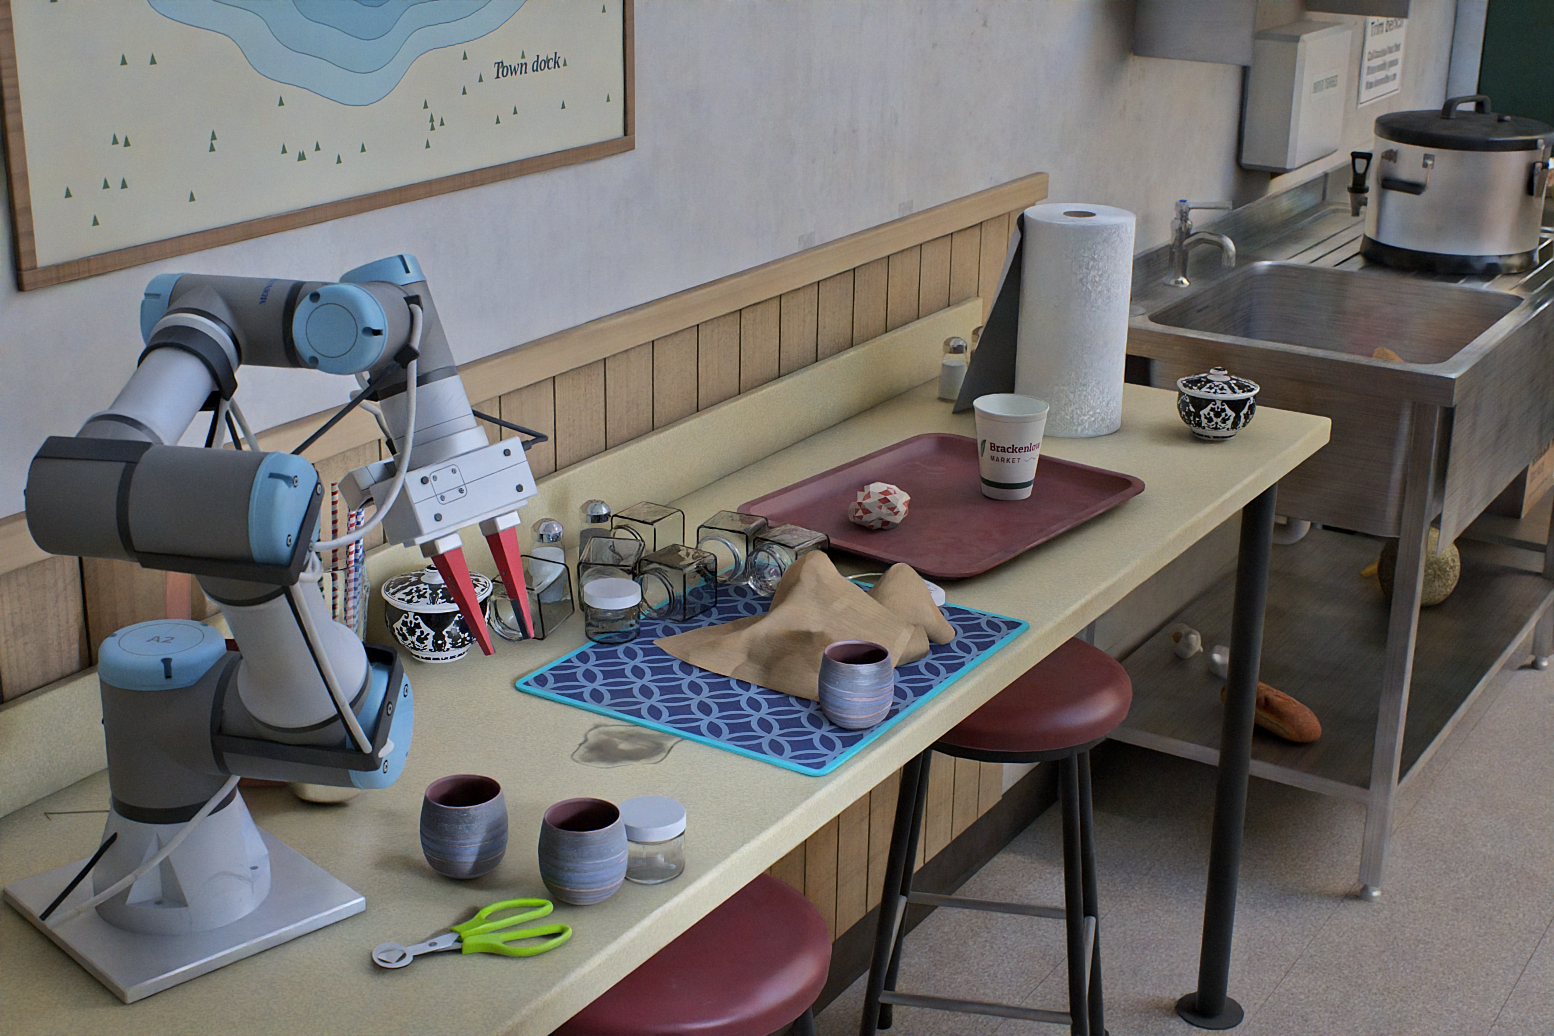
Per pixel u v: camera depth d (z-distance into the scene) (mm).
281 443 1939
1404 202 3849
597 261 2336
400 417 1574
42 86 1662
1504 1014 3183
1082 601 2236
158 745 1517
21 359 1701
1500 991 3243
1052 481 2591
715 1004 1985
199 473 1320
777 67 2572
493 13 2101
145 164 1764
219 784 1554
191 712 1507
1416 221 3841
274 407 1954
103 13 1699
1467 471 3369
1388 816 3433
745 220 2576
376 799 1782
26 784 1754
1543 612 4247
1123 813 3774
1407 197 3843
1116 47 3419
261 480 1313
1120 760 3975
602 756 1864
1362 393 3285
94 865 1550
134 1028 1457
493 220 2170
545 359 2253
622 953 1580
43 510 1330
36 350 1712
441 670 2035
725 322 2569
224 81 1820
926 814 3347
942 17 2902
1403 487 3305
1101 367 2749
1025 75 3156
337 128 1947
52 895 1599
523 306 2239
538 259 2246
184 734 1509
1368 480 3325
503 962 1544
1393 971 3292
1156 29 3435
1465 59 5083
